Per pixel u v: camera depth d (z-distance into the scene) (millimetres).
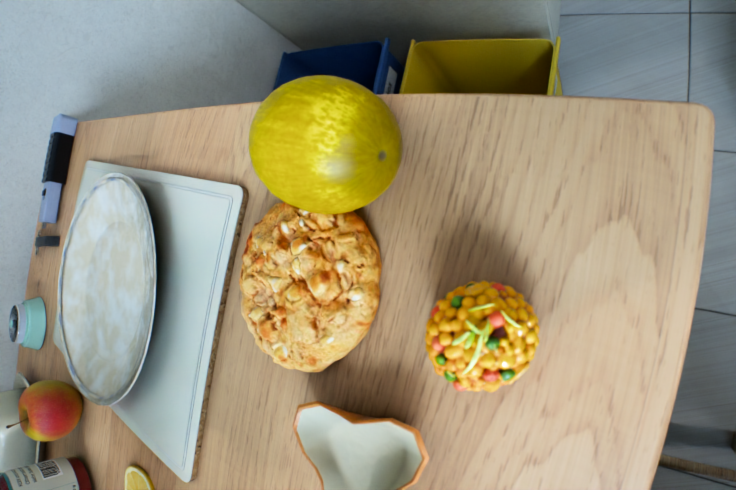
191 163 288
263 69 834
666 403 126
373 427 178
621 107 147
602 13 827
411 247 188
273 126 154
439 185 185
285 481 207
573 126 157
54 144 418
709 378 641
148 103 625
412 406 176
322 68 867
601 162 149
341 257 184
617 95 795
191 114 298
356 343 189
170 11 621
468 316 135
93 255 338
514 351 129
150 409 270
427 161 189
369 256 185
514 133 169
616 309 140
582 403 141
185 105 689
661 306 132
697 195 129
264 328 196
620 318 139
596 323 143
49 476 295
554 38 687
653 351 131
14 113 453
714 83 692
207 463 241
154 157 319
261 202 242
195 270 258
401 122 199
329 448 185
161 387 265
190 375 249
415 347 180
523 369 133
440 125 188
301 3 711
